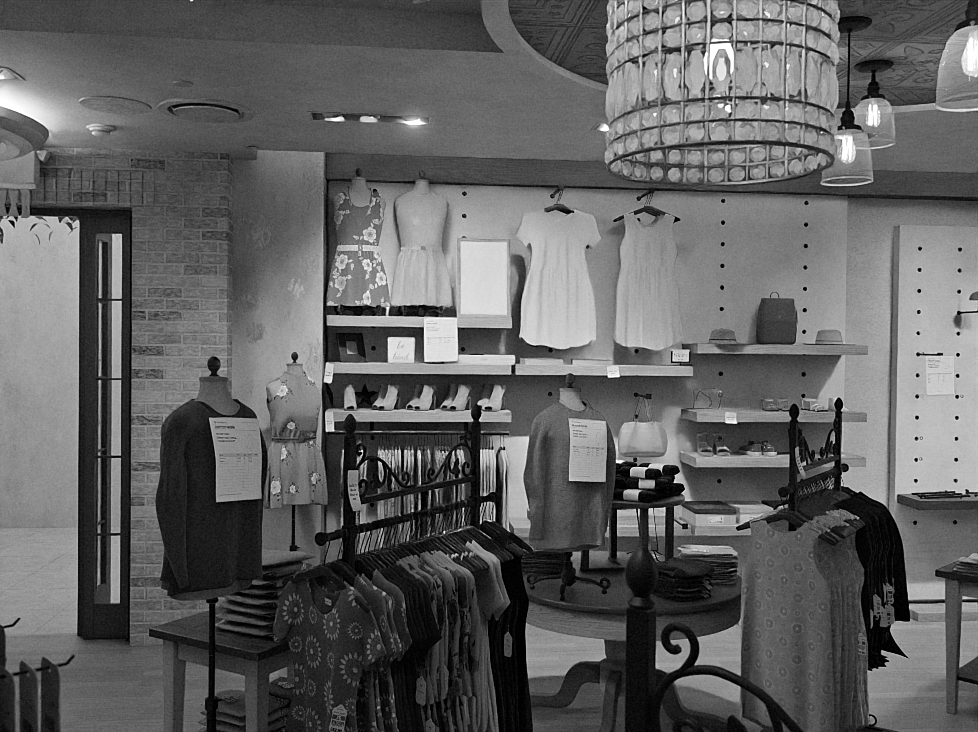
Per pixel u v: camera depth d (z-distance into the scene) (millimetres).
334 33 3840
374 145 5713
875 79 3924
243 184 6193
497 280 6378
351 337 6394
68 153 5885
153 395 5961
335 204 6262
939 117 4905
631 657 1217
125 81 4401
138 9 3759
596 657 5837
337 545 6572
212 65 4135
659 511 6629
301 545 6270
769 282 6864
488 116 4976
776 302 6613
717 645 6105
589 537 4429
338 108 4846
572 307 6441
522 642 3639
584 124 5129
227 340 6025
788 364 6889
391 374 6591
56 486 9851
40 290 9803
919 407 6998
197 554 3210
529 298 6397
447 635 3071
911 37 3585
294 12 3822
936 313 7000
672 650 1190
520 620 3640
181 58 4040
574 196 6705
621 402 6765
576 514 4371
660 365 6589
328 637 2874
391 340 6296
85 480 6068
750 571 3909
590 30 3540
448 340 6258
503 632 3497
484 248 6397
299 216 6234
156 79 4361
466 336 6642
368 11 3852
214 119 5008
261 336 6220
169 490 3166
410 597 2923
